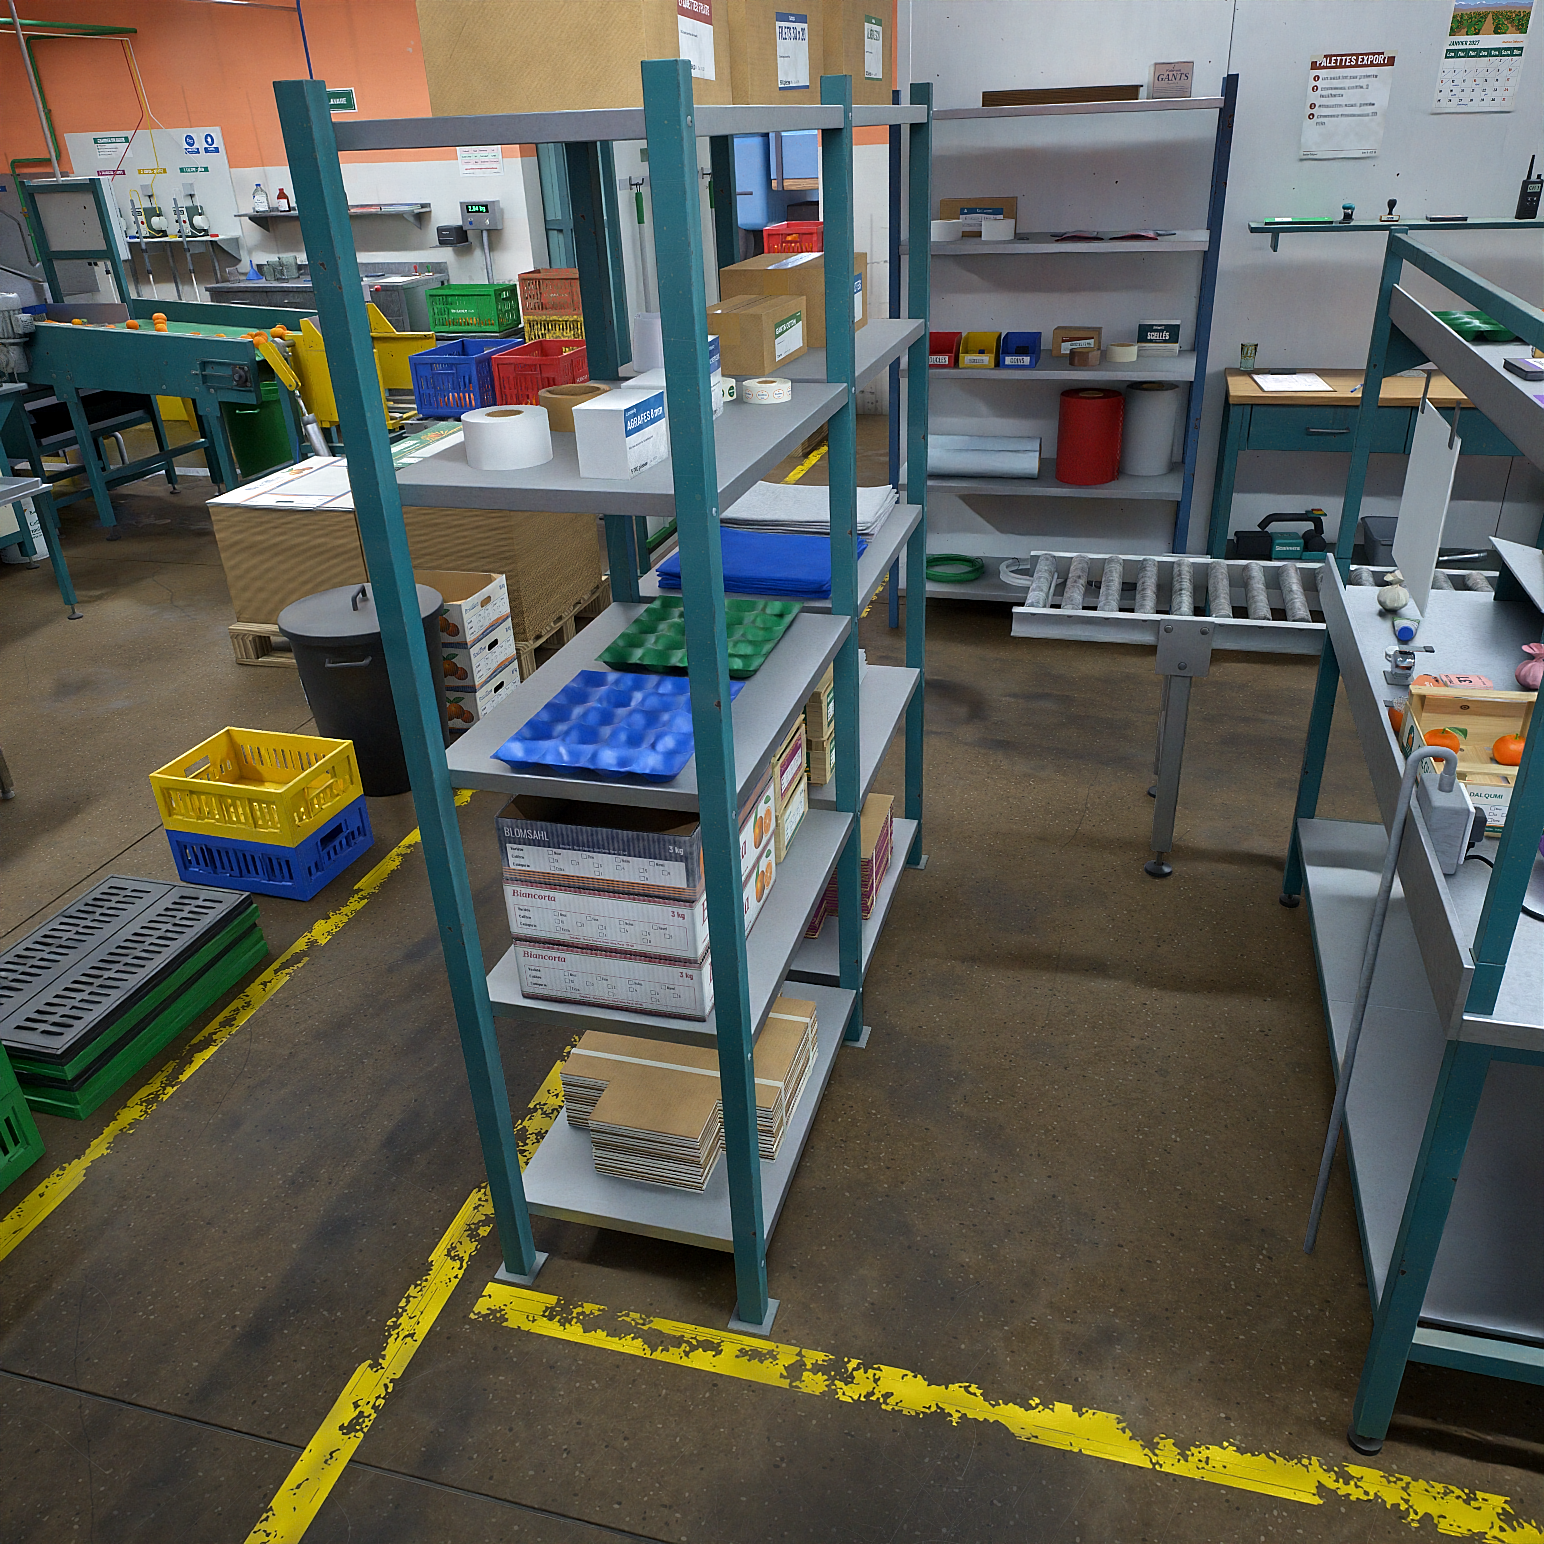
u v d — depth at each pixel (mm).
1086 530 4951
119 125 8857
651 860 1762
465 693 4060
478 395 5670
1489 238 4165
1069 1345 2002
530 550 4410
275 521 4506
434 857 1781
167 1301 2144
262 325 6517
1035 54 4270
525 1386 1973
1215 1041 2639
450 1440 1896
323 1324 2090
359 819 3425
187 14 8378
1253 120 4190
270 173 8723
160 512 6794
